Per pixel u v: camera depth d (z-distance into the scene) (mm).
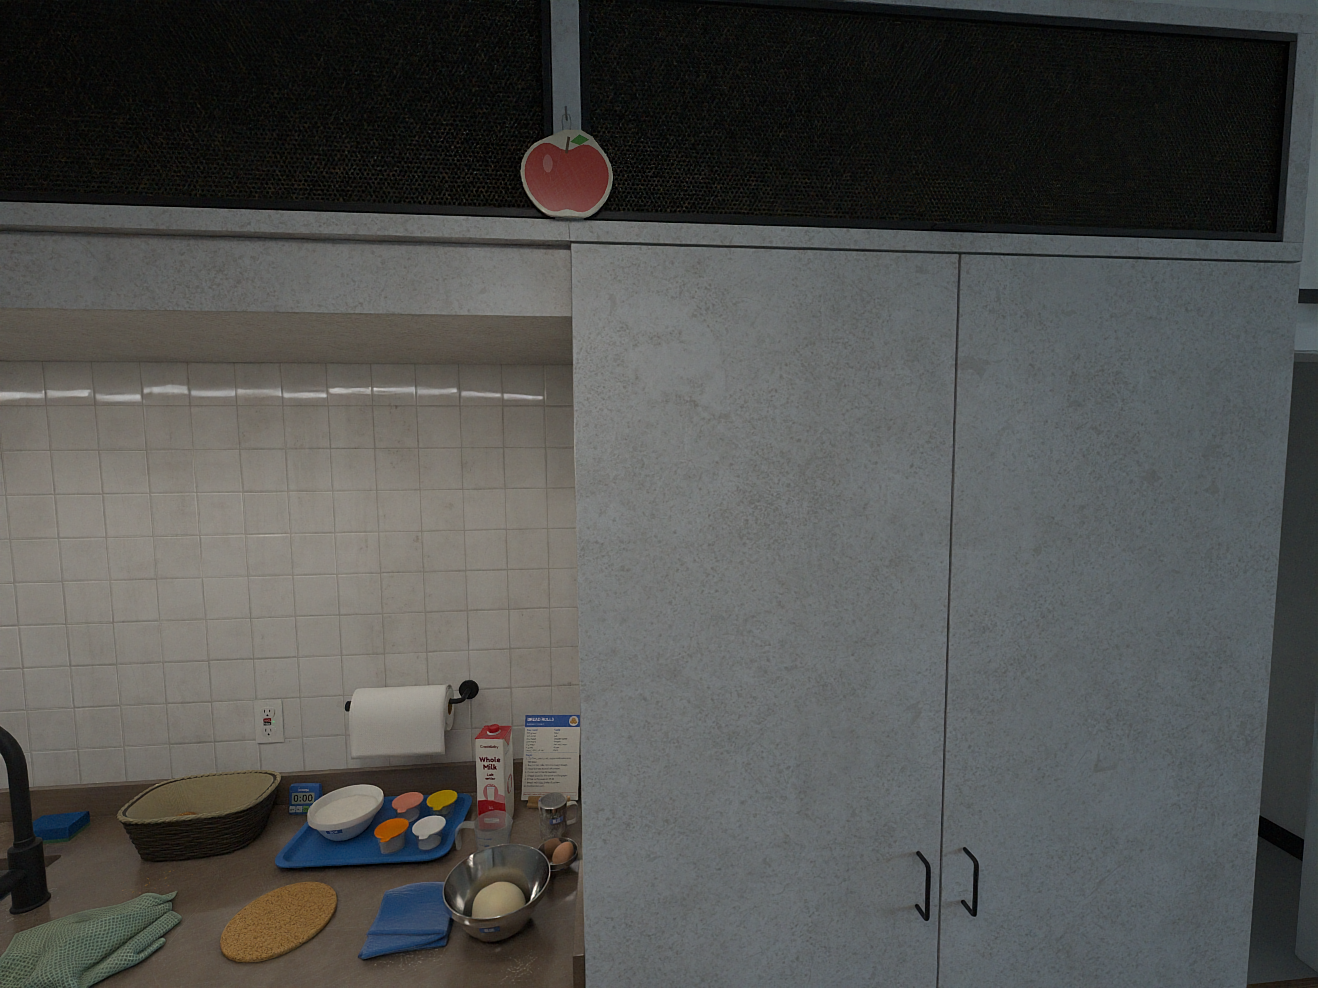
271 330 1083
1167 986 1065
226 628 1491
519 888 1190
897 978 1008
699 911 962
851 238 900
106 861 1312
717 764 945
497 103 840
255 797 1460
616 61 852
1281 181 965
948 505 950
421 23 822
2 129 781
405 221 834
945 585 961
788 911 978
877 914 995
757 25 868
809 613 941
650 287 876
